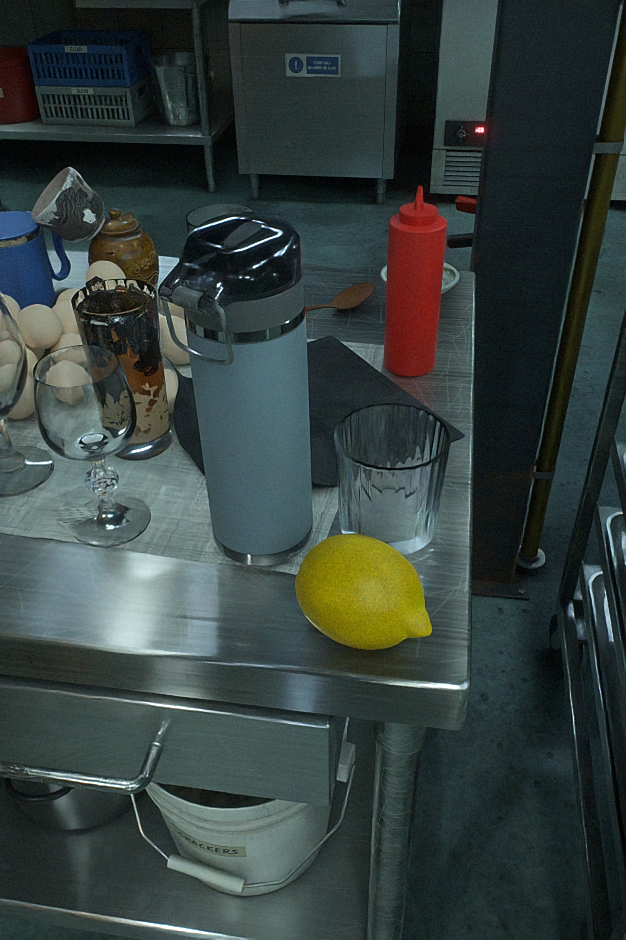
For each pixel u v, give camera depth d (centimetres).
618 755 101.9
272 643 58.2
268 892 97.3
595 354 227.4
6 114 337.6
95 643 58.5
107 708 61.3
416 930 109.2
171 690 60.0
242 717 59.3
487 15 278.1
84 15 365.6
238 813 82.0
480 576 157.4
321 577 54.7
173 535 67.2
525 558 159.8
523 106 105.8
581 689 119.9
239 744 61.5
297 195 331.2
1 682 62.0
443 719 57.0
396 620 53.6
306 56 290.5
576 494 179.9
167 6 294.0
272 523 60.5
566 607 132.5
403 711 57.2
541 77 103.5
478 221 116.2
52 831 104.1
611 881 113.8
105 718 62.2
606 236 292.7
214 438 56.6
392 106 296.2
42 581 63.4
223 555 65.2
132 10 361.3
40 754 66.9
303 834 91.4
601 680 113.2
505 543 151.4
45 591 62.6
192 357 54.1
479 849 117.7
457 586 62.3
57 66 323.9
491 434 137.3
